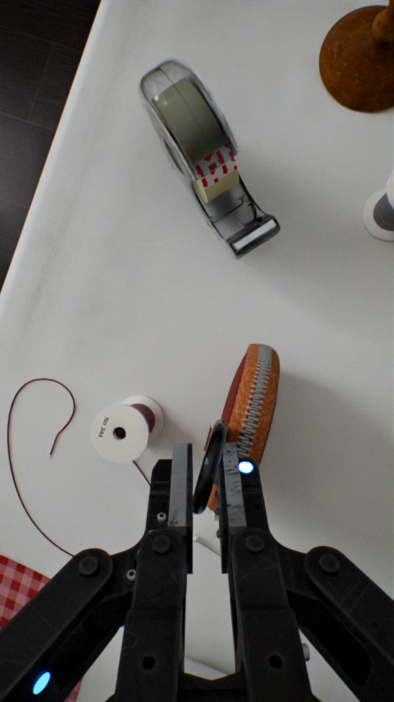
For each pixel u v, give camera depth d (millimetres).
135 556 121
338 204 257
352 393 257
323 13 257
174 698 84
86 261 272
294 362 260
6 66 1047
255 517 132
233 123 262
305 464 260
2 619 277
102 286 271
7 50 1046
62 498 275
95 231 271
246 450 171
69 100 274
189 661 249
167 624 96
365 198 255
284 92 259
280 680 87
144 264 268
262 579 110
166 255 267
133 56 268
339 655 113
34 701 98
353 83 247
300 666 89
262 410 173
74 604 105
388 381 255
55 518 275
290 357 260
